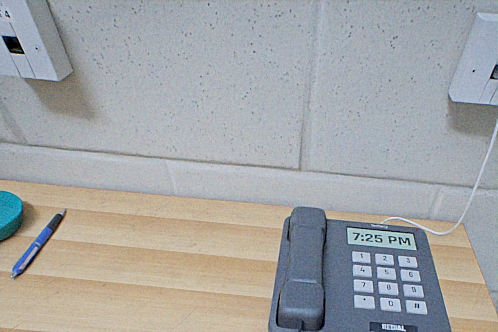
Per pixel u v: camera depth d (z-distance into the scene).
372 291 0.380
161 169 0.514
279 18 0.367
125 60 0.409
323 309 0.341
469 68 0.364
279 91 0.421
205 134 0.468
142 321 0.388
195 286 0.425
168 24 0.379
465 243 0.506
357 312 0.363
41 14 0.368
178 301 0.409
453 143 0.452
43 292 0.407
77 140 0.490
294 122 0.447
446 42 0.372
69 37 0.397
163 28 0.382
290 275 0.360
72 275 0.426
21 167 0.530
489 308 0.429
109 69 0.418
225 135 0.467
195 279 0.432
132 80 0.425
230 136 0.468
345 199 0.529
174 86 0.426
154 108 0.448
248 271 0.446
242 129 0.459
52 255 0.445
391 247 0.432
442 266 0.472
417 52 0.381
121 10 0.374
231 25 0.375
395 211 0.538
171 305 0.405
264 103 0.432
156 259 0.451
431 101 0.417
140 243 0.468
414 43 0.375
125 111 0.454
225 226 0.500
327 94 0.419
